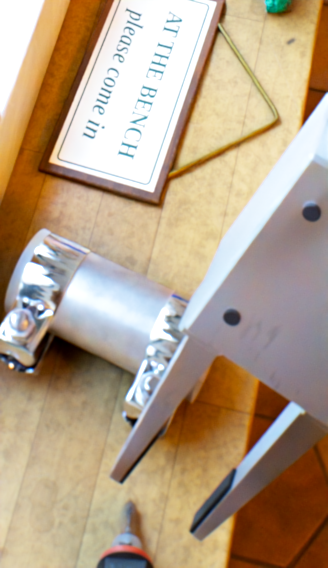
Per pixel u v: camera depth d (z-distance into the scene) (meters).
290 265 0.361
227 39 0.830
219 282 0.373
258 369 0.379
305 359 0.372
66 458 0.653
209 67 0.820
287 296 0.366
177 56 0.818
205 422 0.666
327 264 0.357
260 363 0.378
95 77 0.807
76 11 0.850
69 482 0.645
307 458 1.285
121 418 0.667
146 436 0.436
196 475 0.648
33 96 0.786
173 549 0.624
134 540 0.606
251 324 0.374
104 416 0.668
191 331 0.383
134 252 0.731
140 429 0.435
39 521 0.632
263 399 1.325
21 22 0.750
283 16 0.848
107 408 0.671
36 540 0.626
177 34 0.830
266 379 0.380
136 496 0.641
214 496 0.442
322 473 1.278
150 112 0.789
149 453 0.655
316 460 1.284
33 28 0.748
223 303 0.375
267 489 1.264
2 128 0.710
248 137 0.780
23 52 0.735
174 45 0.824
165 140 0.775
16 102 0.735
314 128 0.373
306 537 1.234
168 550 0.623
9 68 0.727
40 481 0.645
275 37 0.837
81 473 0.648
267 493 1.262
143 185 0.754
